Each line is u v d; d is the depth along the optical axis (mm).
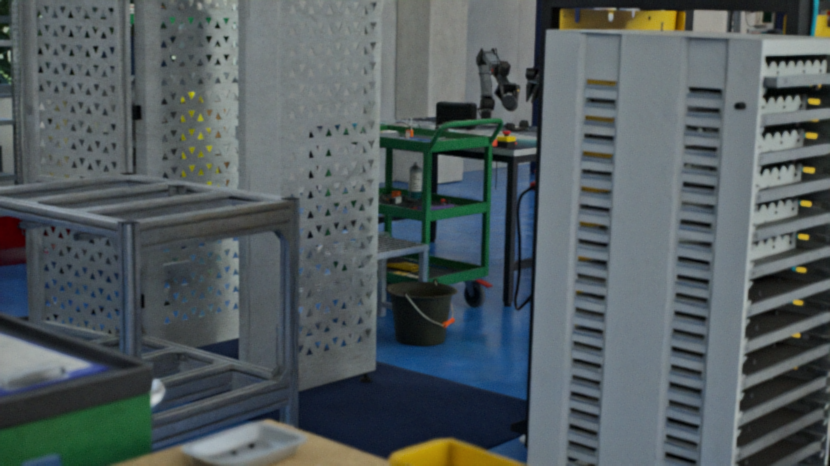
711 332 3007
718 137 2948
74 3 4988
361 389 4978
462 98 10786
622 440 3216
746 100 2876
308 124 4622
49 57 5106
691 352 3337
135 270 3641
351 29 4717
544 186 3288
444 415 4686
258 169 4548
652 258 3093
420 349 5583
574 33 3169
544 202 3294
